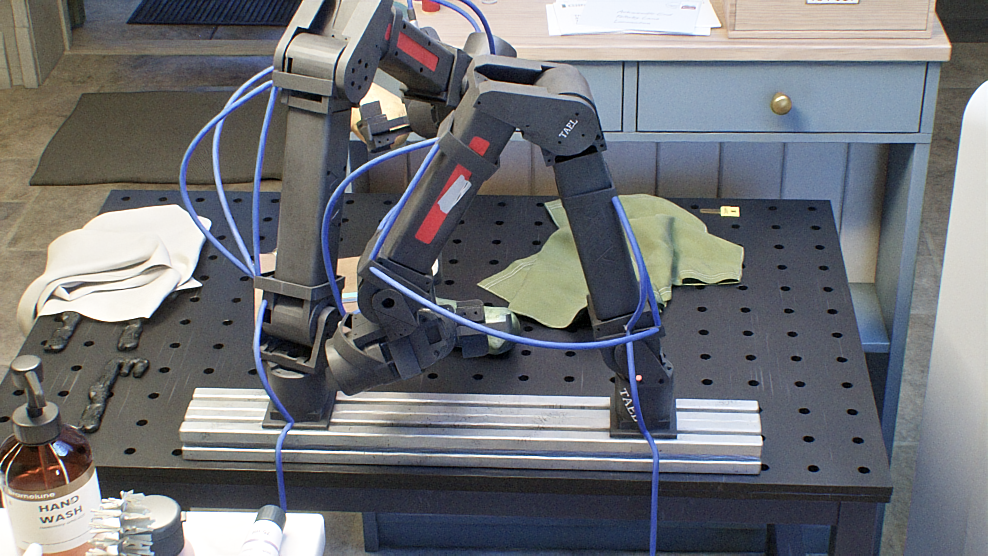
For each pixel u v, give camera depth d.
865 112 2.288
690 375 1.908
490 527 2.724
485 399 1.805
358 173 1.601
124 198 2.318
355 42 1.645
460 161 1.563
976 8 4.718
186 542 1.060
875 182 2.547
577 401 1.798
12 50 4.355
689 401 1.793
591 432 1.749
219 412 1.795
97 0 4.924
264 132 1.680
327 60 1.643
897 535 2.750
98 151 4.037
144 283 2.088
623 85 2.308
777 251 2.147
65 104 4.294
